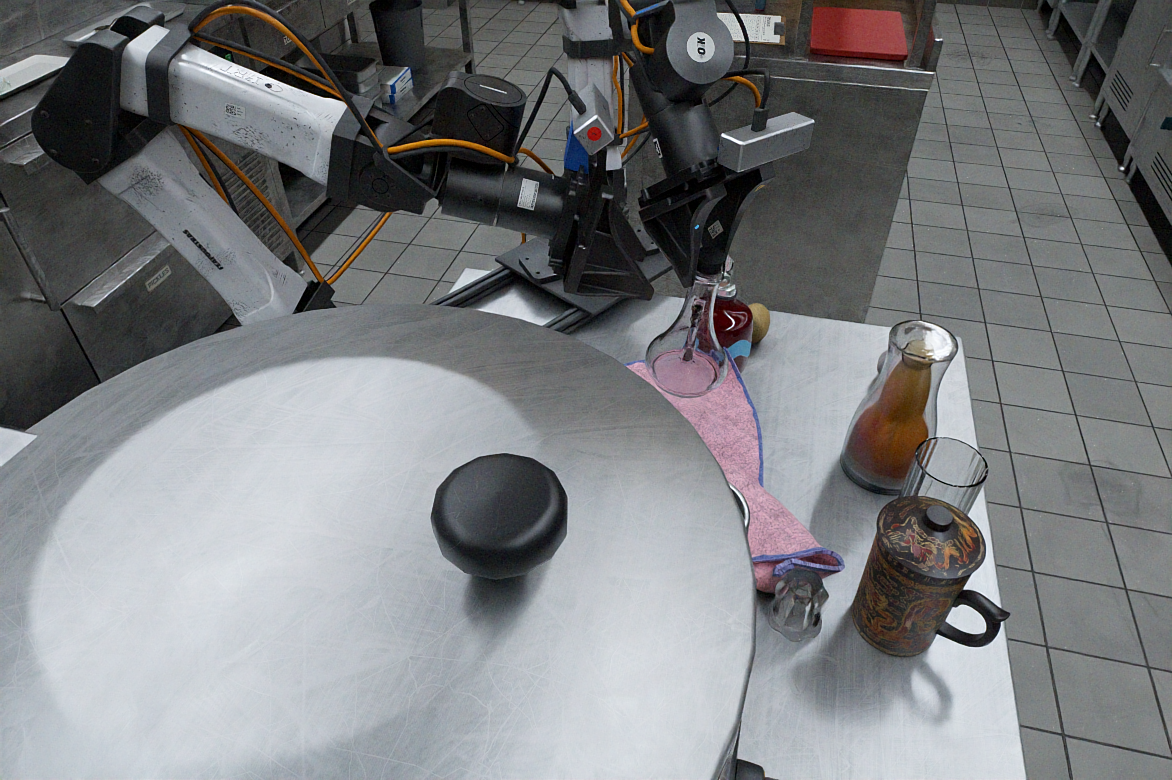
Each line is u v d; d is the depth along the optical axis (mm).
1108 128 3714
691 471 295
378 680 216
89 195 1837
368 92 3171
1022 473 2094
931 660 710
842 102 1873
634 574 252
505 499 227
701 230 733
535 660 225
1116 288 2731
